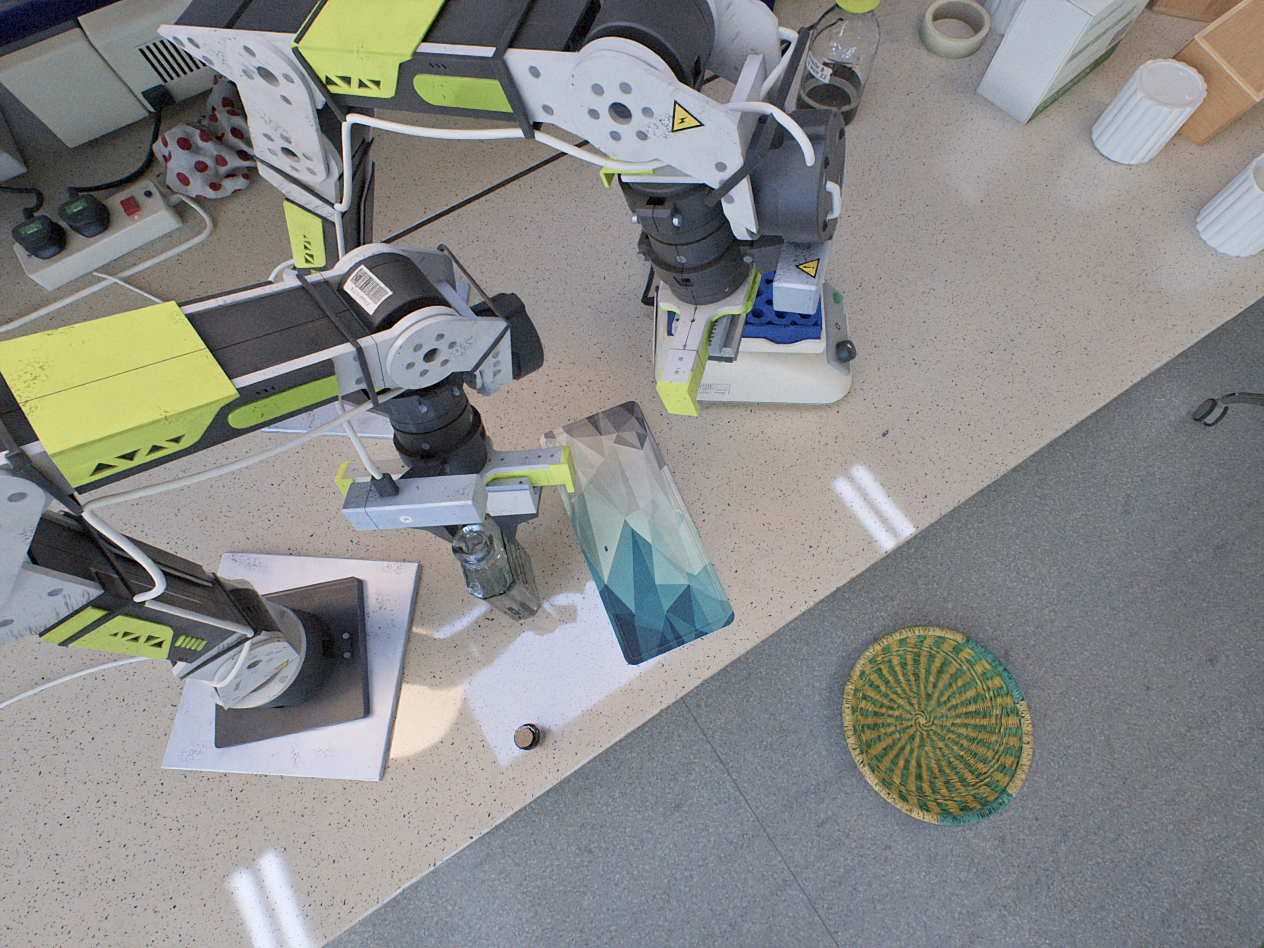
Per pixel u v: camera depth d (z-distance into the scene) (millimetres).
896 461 750
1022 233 853
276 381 330
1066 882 1387
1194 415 1729
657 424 769
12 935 607
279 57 346
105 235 833
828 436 761
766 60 329
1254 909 1369
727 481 744
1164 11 975
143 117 925
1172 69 832
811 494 738
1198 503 1660
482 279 841
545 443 761
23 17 466
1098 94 930
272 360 338
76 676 679
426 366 397
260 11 359
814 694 1518
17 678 682
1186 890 1381
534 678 675
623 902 1384
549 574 711
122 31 839
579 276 840
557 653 683
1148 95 817
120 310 831
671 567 710
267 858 624
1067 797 1441
